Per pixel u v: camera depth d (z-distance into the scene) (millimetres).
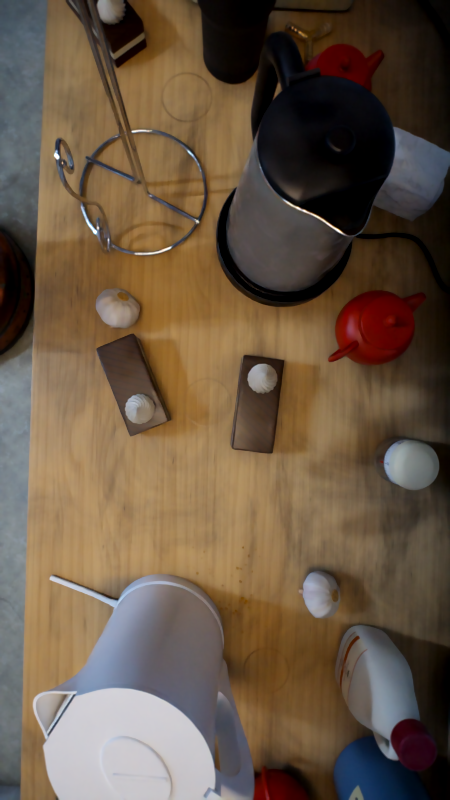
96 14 290
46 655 550
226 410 558
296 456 559
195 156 556
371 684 470
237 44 495
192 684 371
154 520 555
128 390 515
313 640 557
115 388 514
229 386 558
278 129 339
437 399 563
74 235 557
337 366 561
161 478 555
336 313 562
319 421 560
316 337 561
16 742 1434
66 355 555
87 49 560
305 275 473
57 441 554
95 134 559
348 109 339
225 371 558
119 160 559
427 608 560
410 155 495
